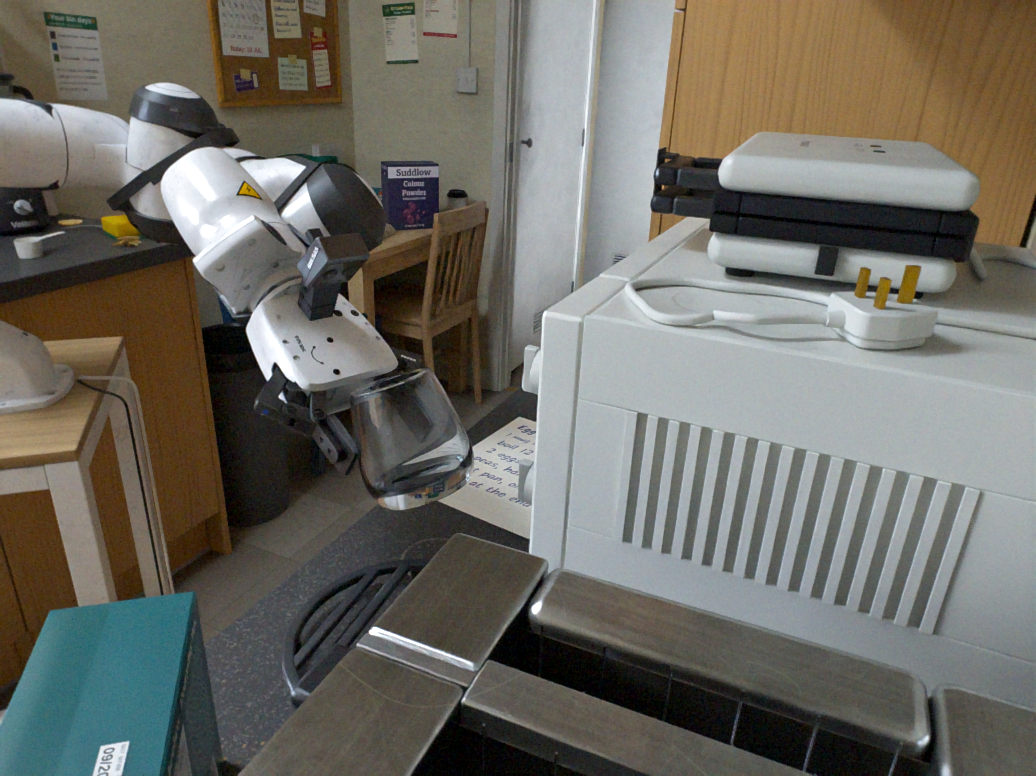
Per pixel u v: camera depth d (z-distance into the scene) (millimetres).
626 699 317
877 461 421
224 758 457
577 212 3769
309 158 2712
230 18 2391
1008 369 410
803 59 1109
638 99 4282
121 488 1723
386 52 2893
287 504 2322
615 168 4478
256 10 2480
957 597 428
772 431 441
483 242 2825
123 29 2084
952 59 1031
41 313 1466
